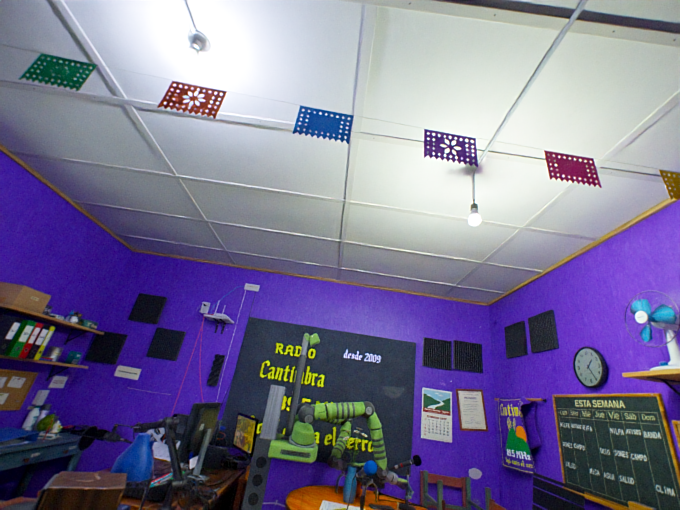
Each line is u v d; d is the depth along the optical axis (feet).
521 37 3.651
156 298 11.259
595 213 6.283
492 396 10.539
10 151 7.213
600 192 5.734
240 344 10.842
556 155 3.884
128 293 11.388
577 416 6.932
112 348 10.492
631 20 3.356
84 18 4.192
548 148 5.016
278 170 6.495
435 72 4.169
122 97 5.296
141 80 4.960
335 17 3.743
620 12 3.307
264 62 4.389
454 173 5.833
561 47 3.685
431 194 6.485
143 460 3.710
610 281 6.664
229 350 10.744
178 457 5.602
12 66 5.075
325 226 8.329
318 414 6.550
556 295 8.257
